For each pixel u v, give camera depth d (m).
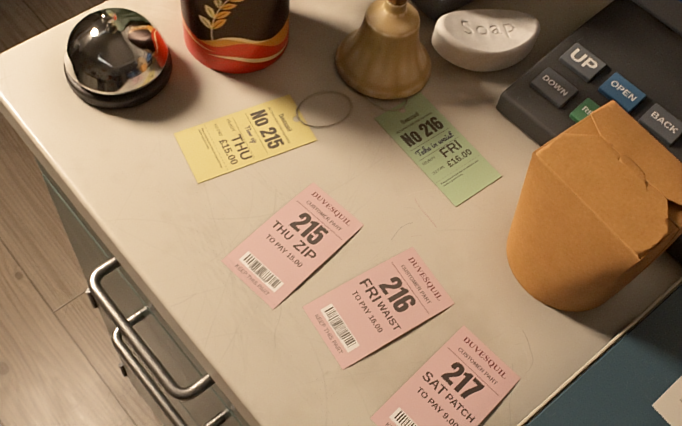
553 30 0.680
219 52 0.590
